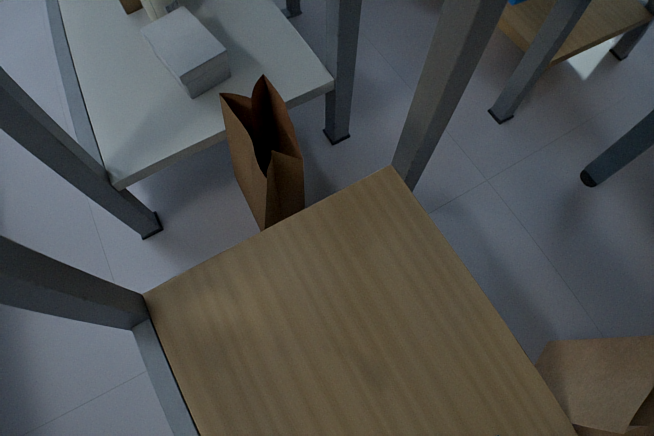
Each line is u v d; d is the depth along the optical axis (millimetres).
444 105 409
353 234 538
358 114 837
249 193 653
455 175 777
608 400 414
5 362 631
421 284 510
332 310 497
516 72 709
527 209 748
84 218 744
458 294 504
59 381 622
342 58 581
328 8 513
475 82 874
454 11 306
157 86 619
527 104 851
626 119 840
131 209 625
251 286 510
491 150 801
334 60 587
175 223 739
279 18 679
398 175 574
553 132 821
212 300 503
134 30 676
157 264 707
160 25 592
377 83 871
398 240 534
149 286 690
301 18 957
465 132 818
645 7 762
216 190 766
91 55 654
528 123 829
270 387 461
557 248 715
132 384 624
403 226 542
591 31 708
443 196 759
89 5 713
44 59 925
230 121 516
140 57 647
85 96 615
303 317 494
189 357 474
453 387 459
